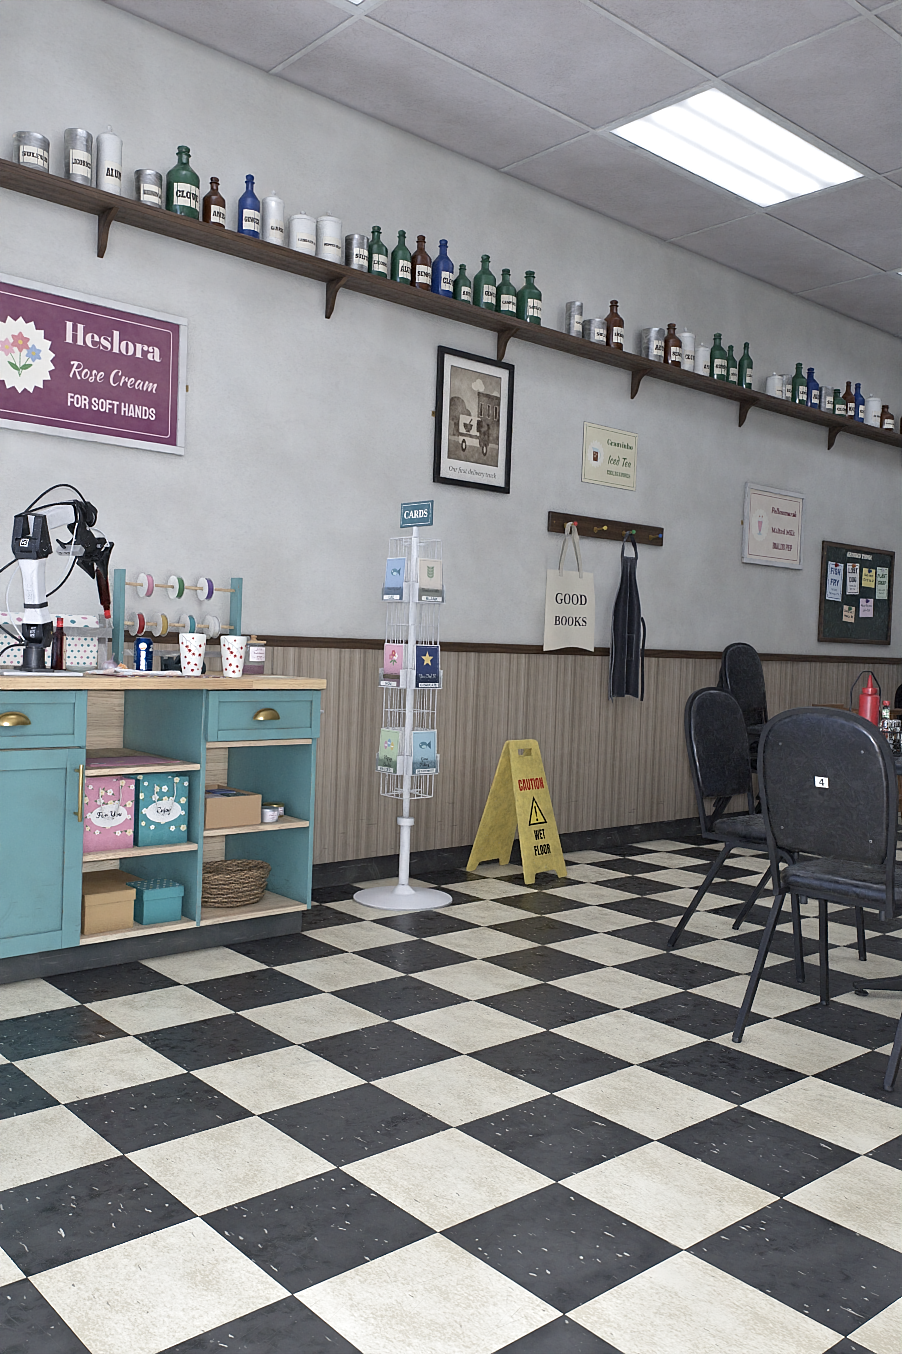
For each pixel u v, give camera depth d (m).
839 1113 2.597
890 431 7.345
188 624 4.149
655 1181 2.231
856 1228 2.084
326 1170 2.224
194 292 4.202
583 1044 2.973
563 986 3.468
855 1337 1.756
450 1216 2.066
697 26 3.941
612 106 4.533
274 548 4.480
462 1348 1.687
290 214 4.460
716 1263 1.946
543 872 5.184
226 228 4.278
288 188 4.449
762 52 4.096
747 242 5.971
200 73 4.181
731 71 4.226
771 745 2.963
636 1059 2.881
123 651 3.992
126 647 4.084
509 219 5.238
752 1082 2.760
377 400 4.783
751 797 4.161
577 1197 2.154
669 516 6.122
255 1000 3.231
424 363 4.943
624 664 5.799
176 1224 2.007
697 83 4.330
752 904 4.216
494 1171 2.245
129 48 3.999
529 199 5.317
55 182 3.697
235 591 4.300
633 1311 1.797
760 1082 2.762
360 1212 2.068
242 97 4.299
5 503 3.783
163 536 4.164
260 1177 2.187
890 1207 2.169
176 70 4.119
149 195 3.955
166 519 4.168
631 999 3.367
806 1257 1.978
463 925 4.164
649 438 5.979
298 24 4.018
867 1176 2.292
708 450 6.323
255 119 4.340
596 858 5.574
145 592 4.037
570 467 5.588
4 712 3.217
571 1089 2.671
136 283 4.052
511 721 5.394
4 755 3.215
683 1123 2.506
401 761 4.423
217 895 3.843
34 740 3.269
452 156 4.994
